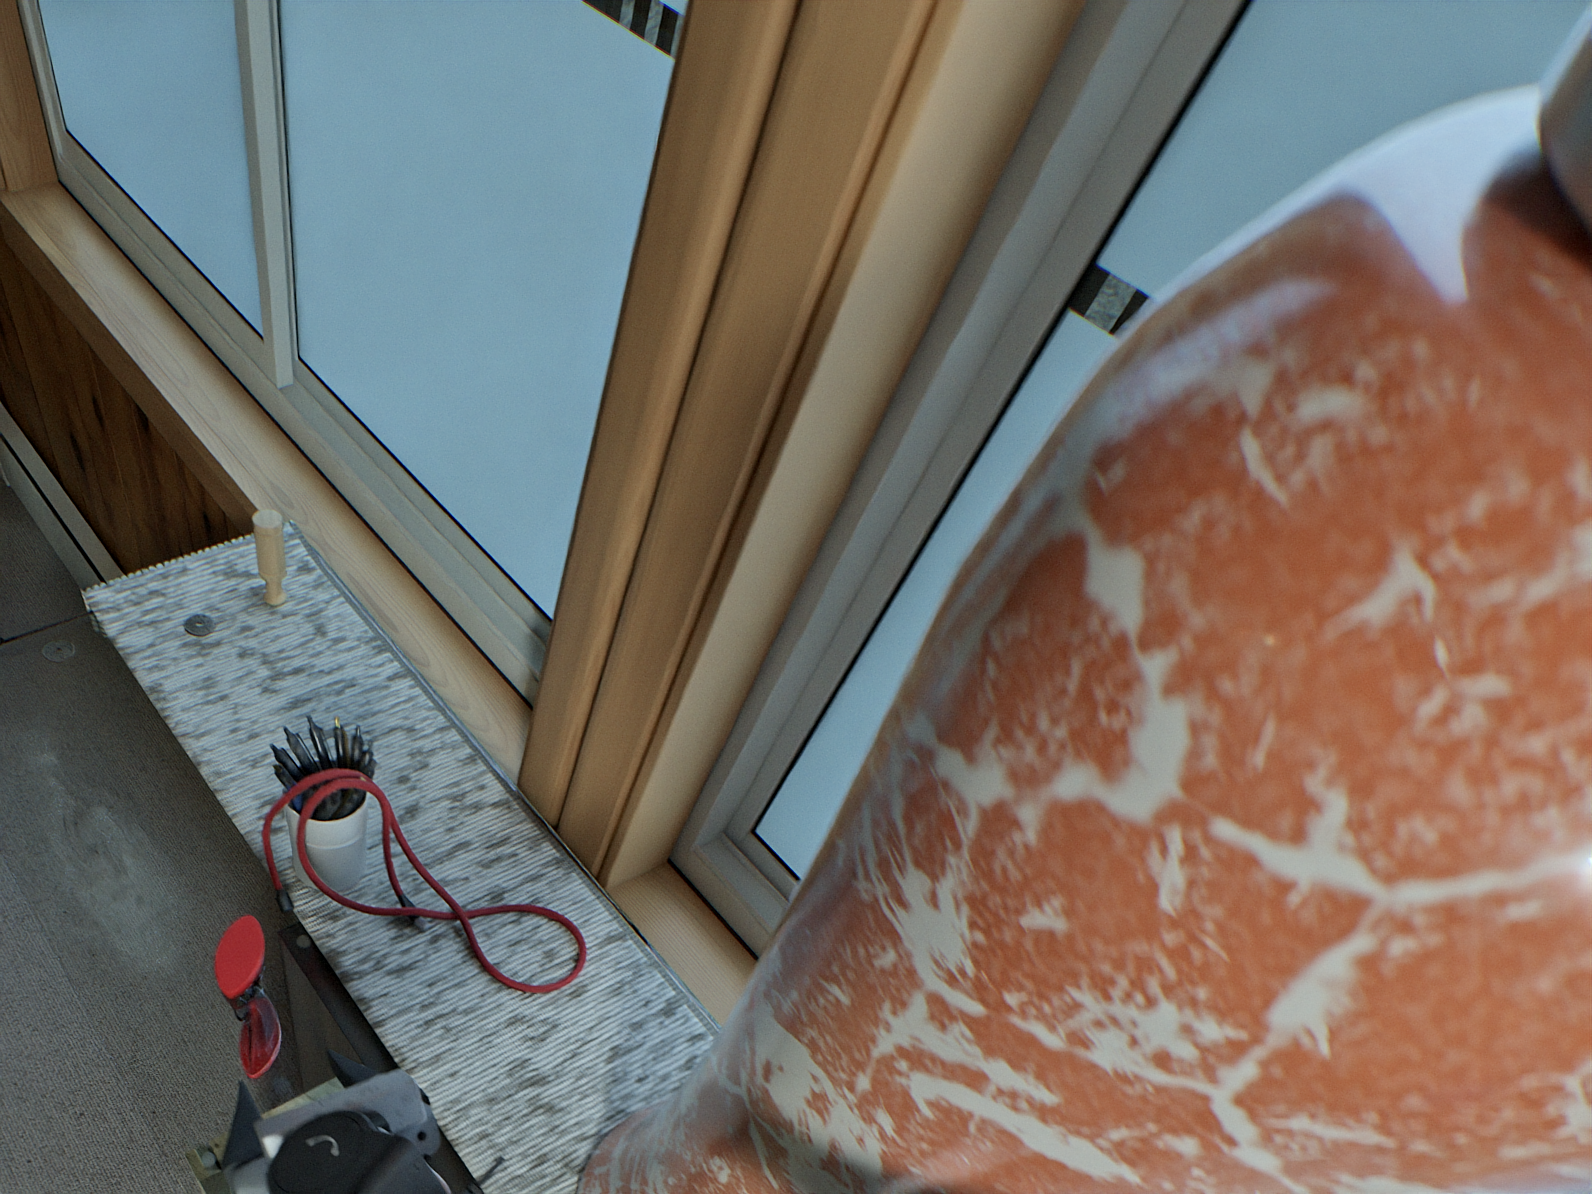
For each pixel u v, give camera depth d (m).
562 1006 0.746
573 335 0.726
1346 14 0.341
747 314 0.456
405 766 0.849
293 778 0.712
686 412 0.512
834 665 0.659
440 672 0.968
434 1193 0.366
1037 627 0.195
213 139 0.982
